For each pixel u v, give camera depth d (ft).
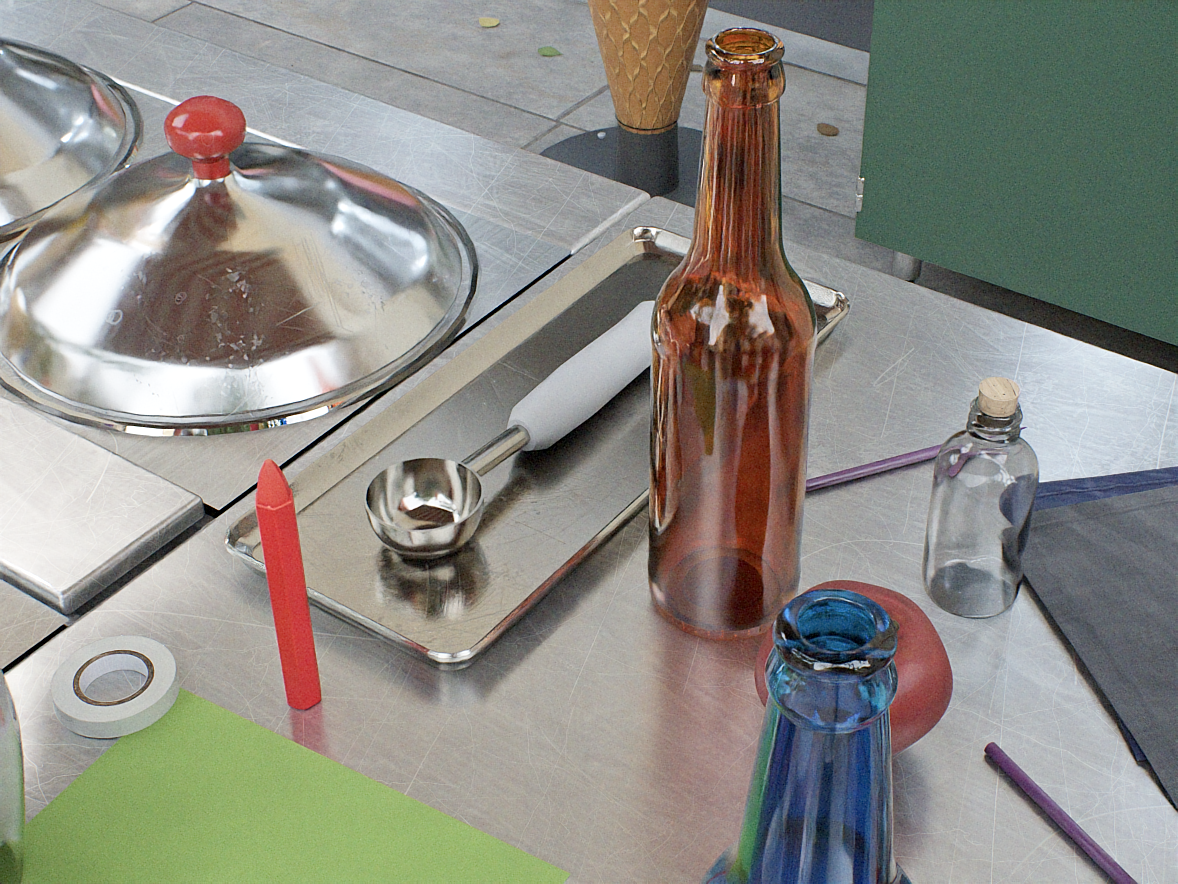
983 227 7.731
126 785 2.189
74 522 2.546
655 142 9.066
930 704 2.086
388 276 2.915
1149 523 2.530
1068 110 7.216
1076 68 7.104
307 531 2.537
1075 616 2.384
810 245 8.915
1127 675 2.297
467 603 2.416
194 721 2.272
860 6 10.460
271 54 10.671
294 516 2.116
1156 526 2.525
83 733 2.253
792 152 9.660
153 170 3.021
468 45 10.735
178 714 2.282
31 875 2.083
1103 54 7.007
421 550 2.436
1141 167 7.153
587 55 10.610
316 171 3.030
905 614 2.117
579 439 2.696
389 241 2.967
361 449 2.668
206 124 2.844
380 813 2.150
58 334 2.822
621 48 8.680
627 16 8.518
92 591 2.467
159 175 2.995
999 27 7.211
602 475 2.628
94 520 2.549
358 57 10.626
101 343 2.790
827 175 9.460
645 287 3.022
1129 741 2.219
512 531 2.532
